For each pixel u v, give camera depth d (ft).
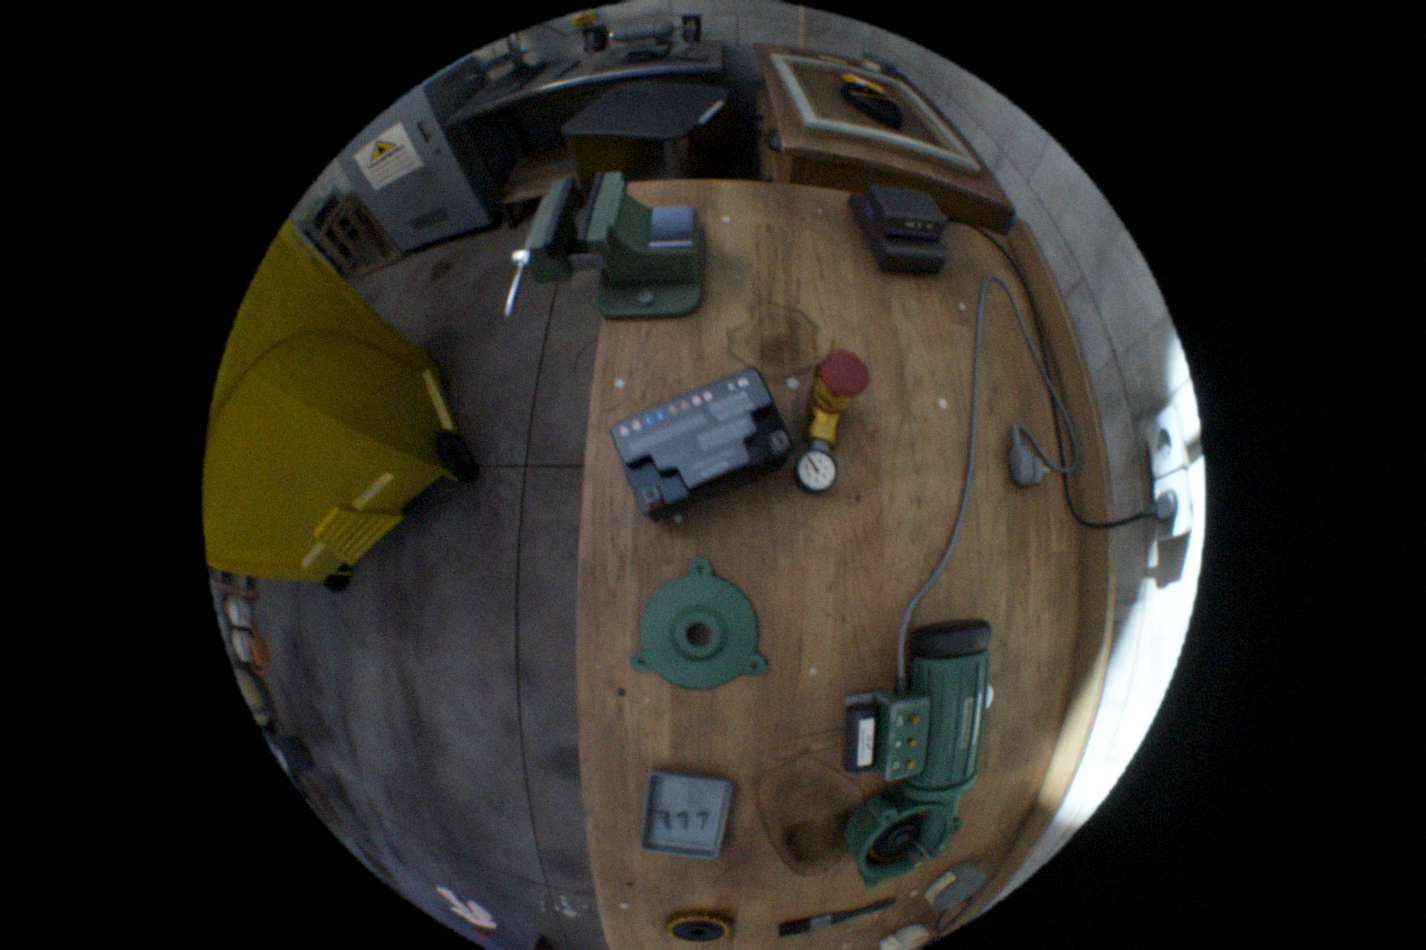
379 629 4.280
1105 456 1.327
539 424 4.673
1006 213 1.712
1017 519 1.521
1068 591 1.454
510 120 3.880
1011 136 1.297
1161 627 0.824
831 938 1.147
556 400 4.717
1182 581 0.696
